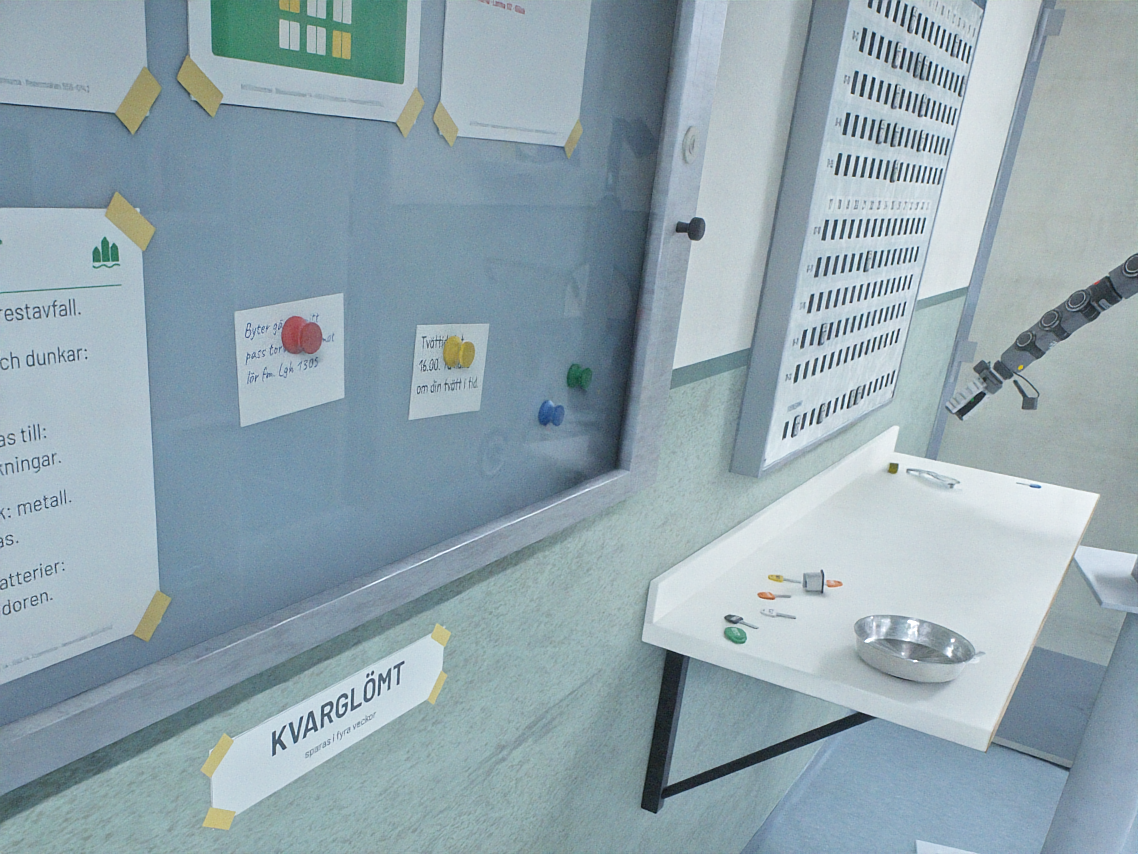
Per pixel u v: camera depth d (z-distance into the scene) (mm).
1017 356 2127
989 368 2187
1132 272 1976
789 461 1837
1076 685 2941
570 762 1384
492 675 1125
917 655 1397
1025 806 2822
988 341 2814
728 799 2178
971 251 2672
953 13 1727
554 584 1188
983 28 2111
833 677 1343
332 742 907
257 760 827
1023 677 3015
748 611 1520
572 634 1270
